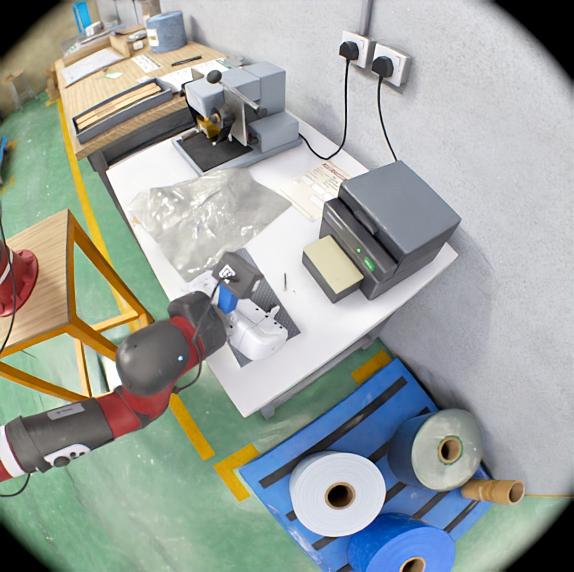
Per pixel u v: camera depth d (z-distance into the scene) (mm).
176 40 1141
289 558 1012
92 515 1051
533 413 728
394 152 785
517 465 876
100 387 1358
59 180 2049
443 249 752
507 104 419
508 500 691
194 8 1067
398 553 684
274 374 617
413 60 537
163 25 1035
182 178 863
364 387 1239
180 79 989
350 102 799
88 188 1975
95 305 1557
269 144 847
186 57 1118
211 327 493
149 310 1546
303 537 958
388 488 1041
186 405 1338
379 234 591
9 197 2020
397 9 460
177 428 1288
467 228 708
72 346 1448
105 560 937
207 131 796
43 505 1030
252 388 604
